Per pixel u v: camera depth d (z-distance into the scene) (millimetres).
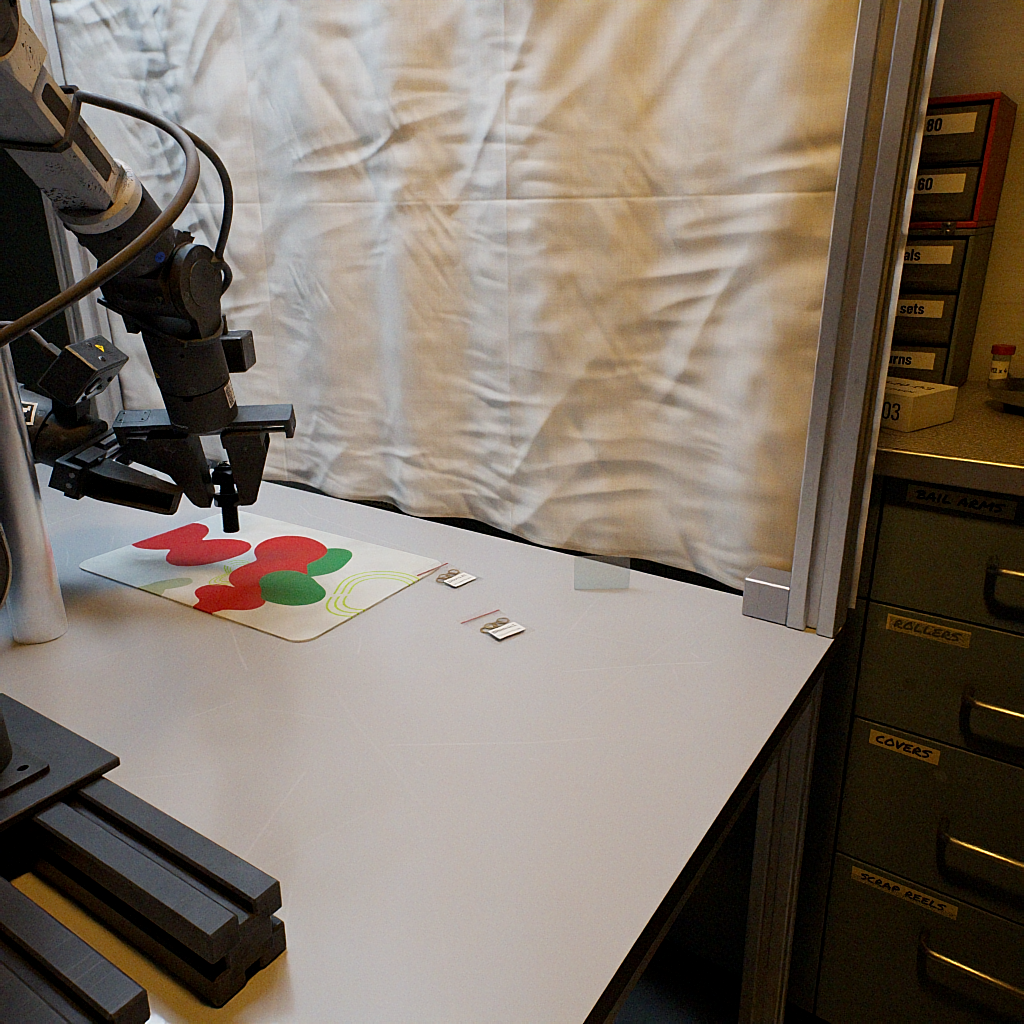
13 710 532
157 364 684
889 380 1010
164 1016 382
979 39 1110
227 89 992
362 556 879
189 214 1089
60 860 451
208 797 521
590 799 515
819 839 1075
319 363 1027
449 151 866
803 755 744
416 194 885
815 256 681
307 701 622
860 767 1016
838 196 610
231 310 1085
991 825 948
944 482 851
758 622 735
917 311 1067
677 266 764
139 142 1130
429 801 515
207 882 410
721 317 748
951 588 900
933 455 851
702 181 727
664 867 462
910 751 975
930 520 893
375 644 703
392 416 996
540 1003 385
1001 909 969
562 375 840
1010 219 1142
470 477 975
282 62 937
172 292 635
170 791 527
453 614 754
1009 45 1095
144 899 397
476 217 867
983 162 988
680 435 807
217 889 406
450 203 882
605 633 718
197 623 743
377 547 902
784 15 645
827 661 699
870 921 1068
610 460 847
